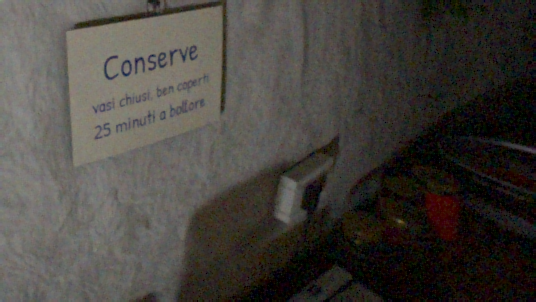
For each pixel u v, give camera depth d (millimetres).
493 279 621
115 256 486
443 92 936
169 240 520
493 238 697
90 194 460
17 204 426
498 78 1120
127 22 442
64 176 444
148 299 523
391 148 815
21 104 418
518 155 795
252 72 541
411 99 837
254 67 542
